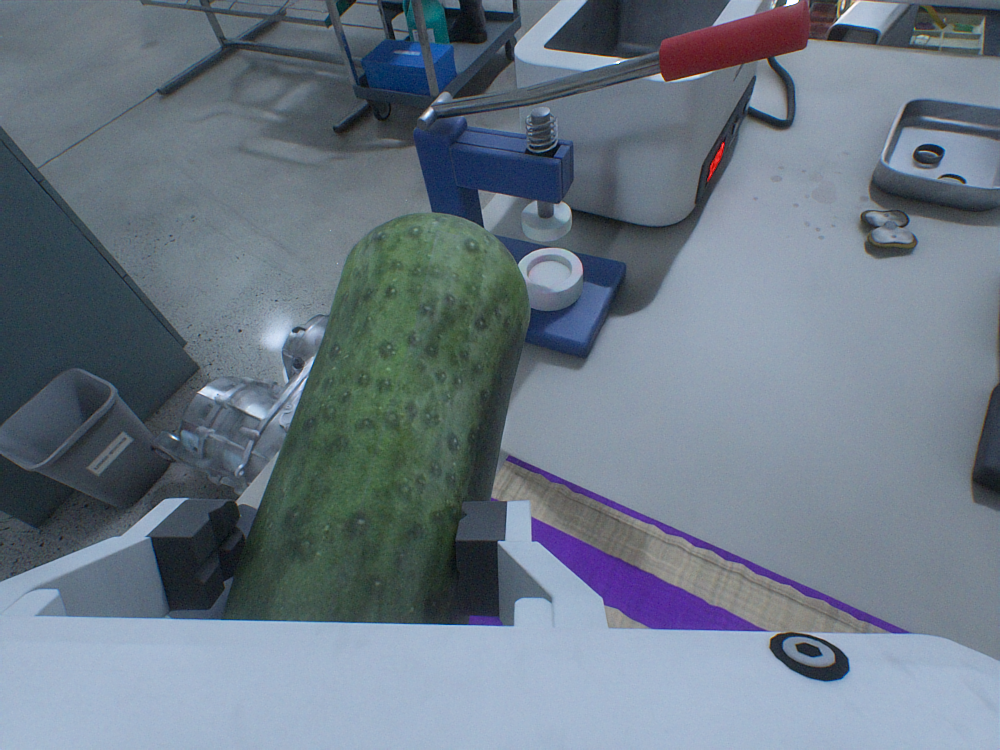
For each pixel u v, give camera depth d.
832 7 1.331
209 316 1.843
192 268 2.006
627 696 0.062
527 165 0.327
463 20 2.384
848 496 0.315
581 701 0.061
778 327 0.390
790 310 0.397
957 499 0.306
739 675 0.064
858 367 0.363
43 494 1.431
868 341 0.373
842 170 0.478
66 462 1.232
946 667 0.064
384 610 0.107
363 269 0.144
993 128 0.475
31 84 3.201
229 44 3.024
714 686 0.063
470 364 0.136
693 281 0.425
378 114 2.391
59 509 1.474
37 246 1.235
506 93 0.309
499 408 0.144
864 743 0.056
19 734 0.060
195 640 0.071
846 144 0.498
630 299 0.422
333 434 0.121
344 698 0.063
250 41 2.956
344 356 0.133
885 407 0.344
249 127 2.568
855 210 0.447
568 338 0.387
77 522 1.443
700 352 0.386
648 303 0.418
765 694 0.061
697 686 0.063
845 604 0.281
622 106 0.388
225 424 1.241
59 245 1.271
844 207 0.451
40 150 2.702
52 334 1.321
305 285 1.873
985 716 0.058
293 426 0.131
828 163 0.486
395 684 0.064
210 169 2.394
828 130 0.513
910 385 0.350
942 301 0.385
